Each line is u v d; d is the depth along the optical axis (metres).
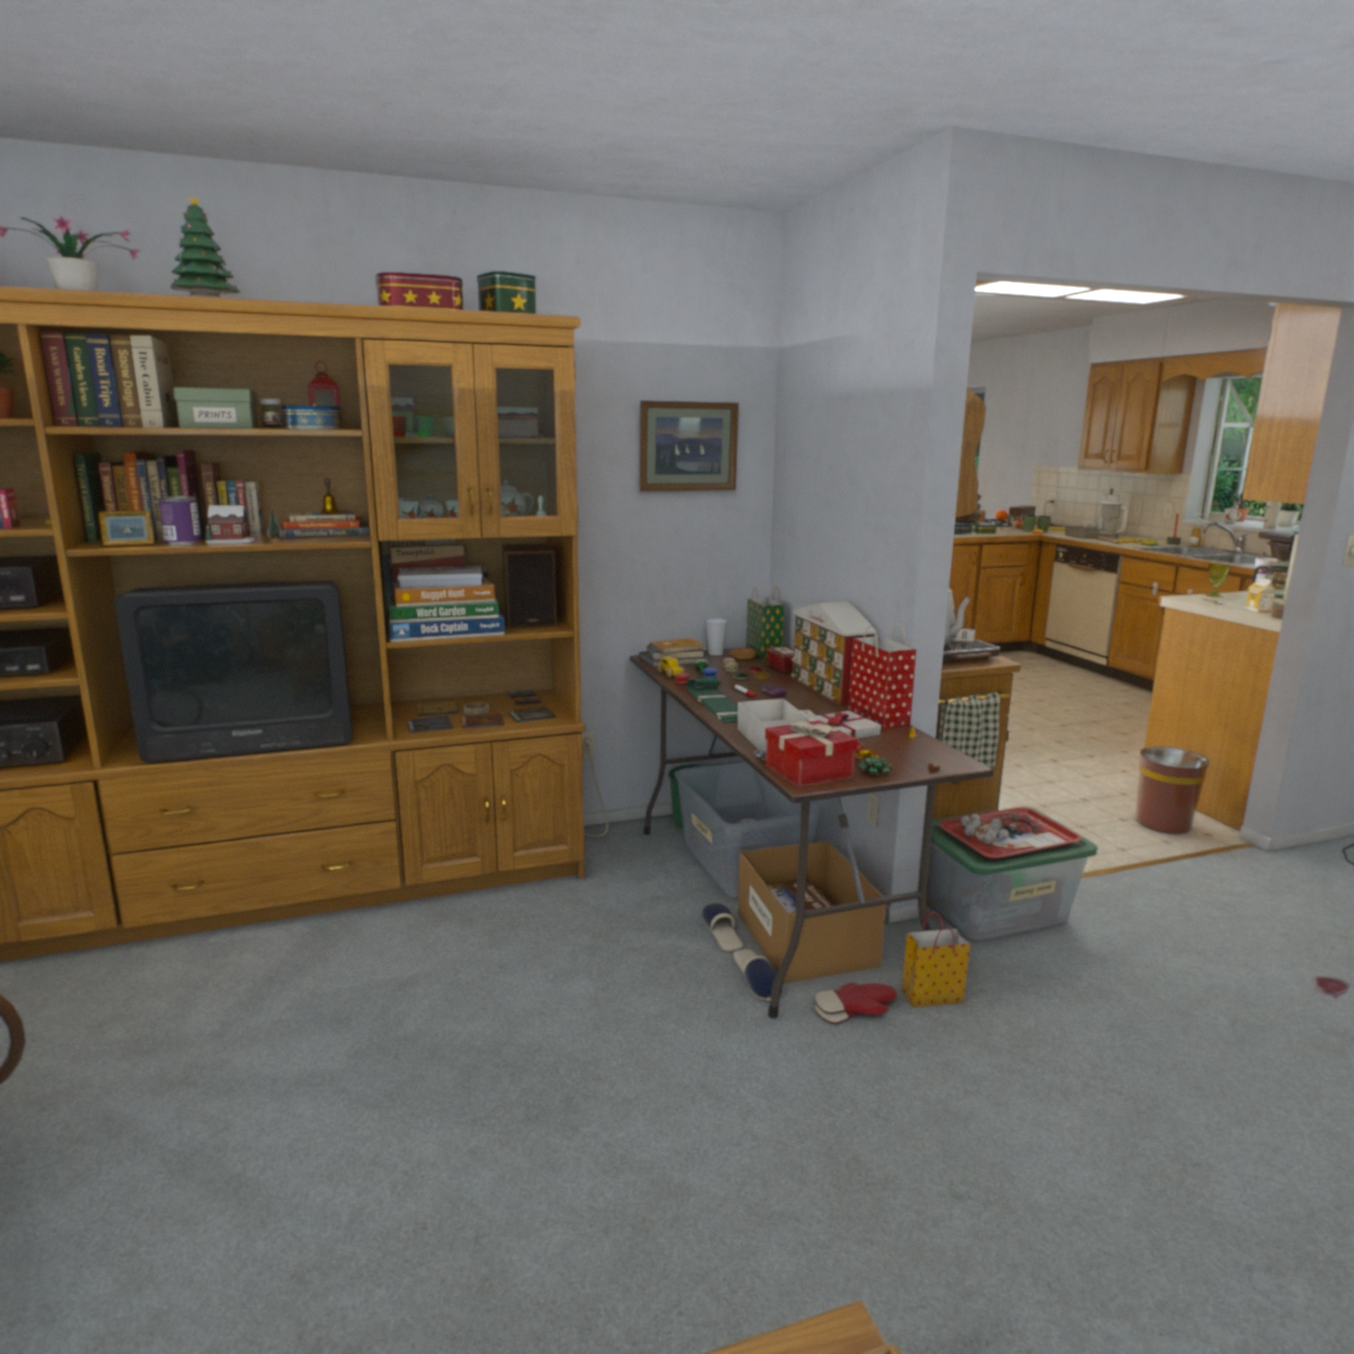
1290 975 2.784
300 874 2.958
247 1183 1.977
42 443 2.450
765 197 3.186
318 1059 2.367
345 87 2.197
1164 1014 2.590
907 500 2.769
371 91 2.221
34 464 2.829
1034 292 4.637
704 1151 2.079
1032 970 2.795
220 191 2.817
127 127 2.510
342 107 2.335
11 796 2.622
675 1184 1.987
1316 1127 2.172
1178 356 5.735
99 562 2.847
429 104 2.306
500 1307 1.705
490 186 3.063
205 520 3.026
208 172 2.794
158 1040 2.434
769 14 1.788
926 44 1.918
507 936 2.951
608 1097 2.244
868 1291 1.744
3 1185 1.965
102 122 2.471
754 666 3.479
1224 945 2.944
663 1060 2.378
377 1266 1.785
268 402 2.783
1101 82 2.114
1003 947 2.919
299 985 2.680
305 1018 2.531
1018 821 3.147
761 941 2.883
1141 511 6.460
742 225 3.375
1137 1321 1.691
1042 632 6.692
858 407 3.002
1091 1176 2.021
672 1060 2.378
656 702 3.754
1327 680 3.487
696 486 3.548
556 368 2.823
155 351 2.602
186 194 2.790
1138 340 5.983
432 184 3.004
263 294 2.924
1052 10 1.758
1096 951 2.902
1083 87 2.146
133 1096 2.230
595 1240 1.848
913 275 2.651
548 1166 2.032
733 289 3.424
